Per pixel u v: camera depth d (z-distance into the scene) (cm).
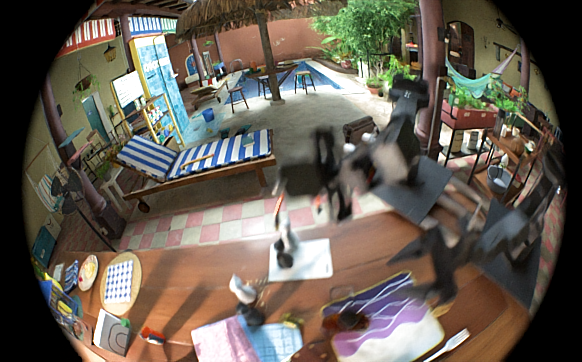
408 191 68.8
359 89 456.3
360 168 25.7
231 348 39.0
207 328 42.8
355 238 63.1
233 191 209.8
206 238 168.2
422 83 39.6
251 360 37.1
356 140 233.1
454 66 403.3
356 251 59.6
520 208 20.1
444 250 28.6
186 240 168.6
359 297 48.3
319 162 31.2
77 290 48.7
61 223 225.2
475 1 242.4
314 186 25.3
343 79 544.9
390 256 55.9
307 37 843.2
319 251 61.7
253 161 189.5
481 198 58.8
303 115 326.8
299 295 52.0
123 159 165.9
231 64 806.7
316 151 31.3
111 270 59.7
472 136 162.3
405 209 63.2
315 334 42.8
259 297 52.8
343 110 324.6
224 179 227.7
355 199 178.0
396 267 52.7
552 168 13.9
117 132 499.8
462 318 33.9
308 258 60.4
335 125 285.8
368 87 421.0
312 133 33.0
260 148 196.6
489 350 20.7
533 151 79.3
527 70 92.2
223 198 204.0
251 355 38.3
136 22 203.5
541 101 192.4
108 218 164.6
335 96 383.7
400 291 28.1
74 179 93.4
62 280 50.6
